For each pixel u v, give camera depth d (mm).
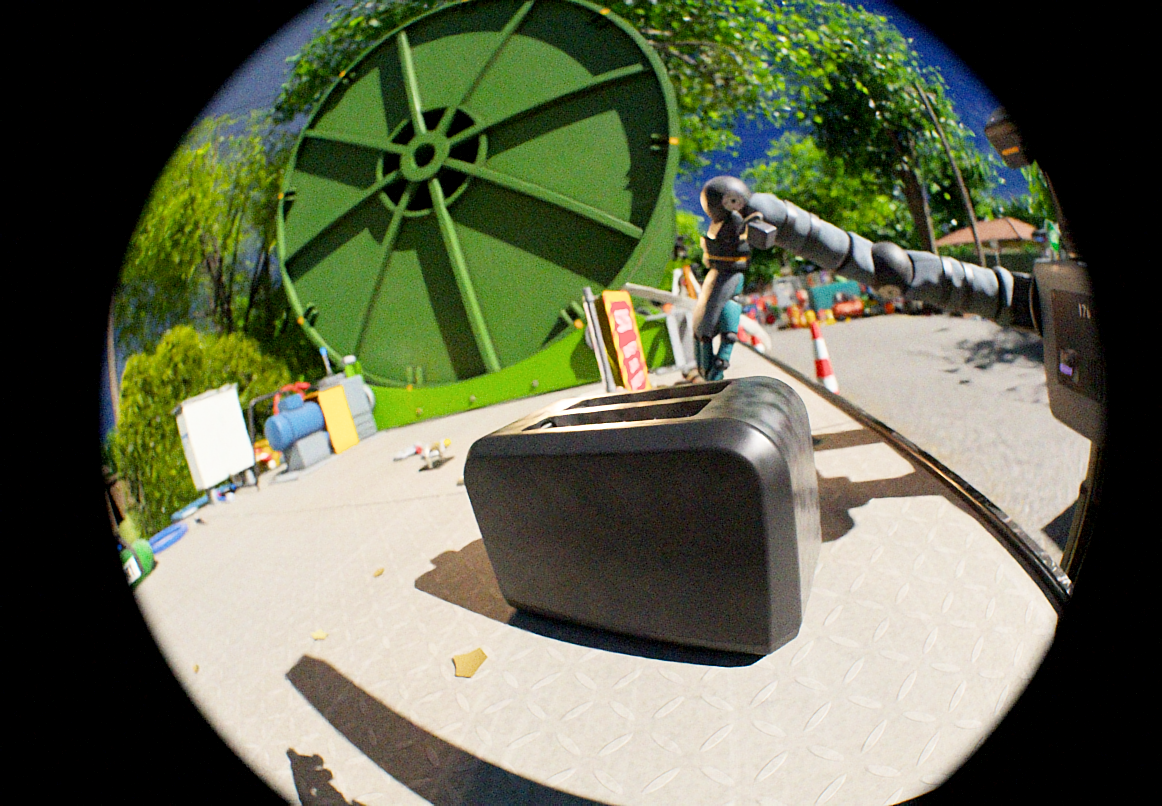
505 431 347
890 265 452
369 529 689
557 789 177
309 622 392
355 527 712
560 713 247
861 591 282
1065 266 209
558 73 1521
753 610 238
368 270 1894
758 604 235
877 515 374
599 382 1785
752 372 1244
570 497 292
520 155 1656
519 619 374
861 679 198
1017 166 228
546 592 336
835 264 481
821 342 2889
